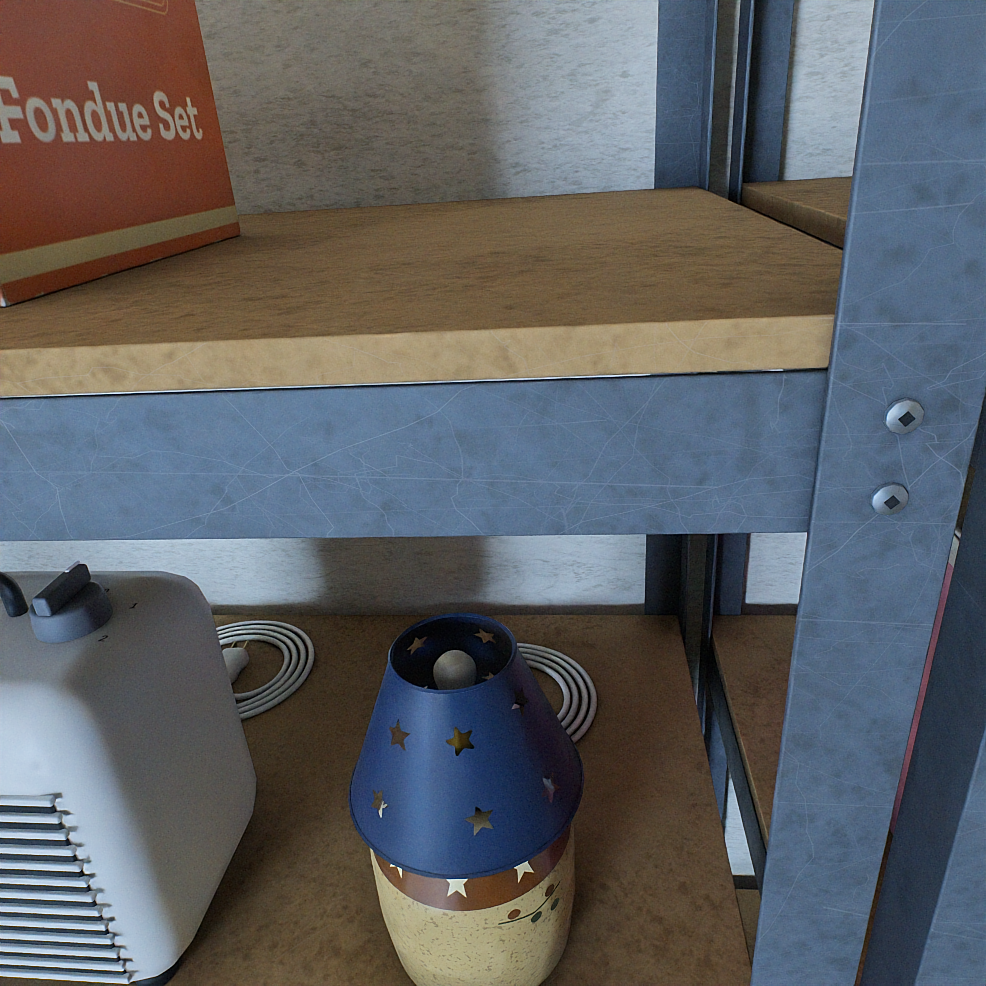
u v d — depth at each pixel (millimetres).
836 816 237
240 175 620
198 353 194
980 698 220
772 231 312
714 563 670
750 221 347
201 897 439
